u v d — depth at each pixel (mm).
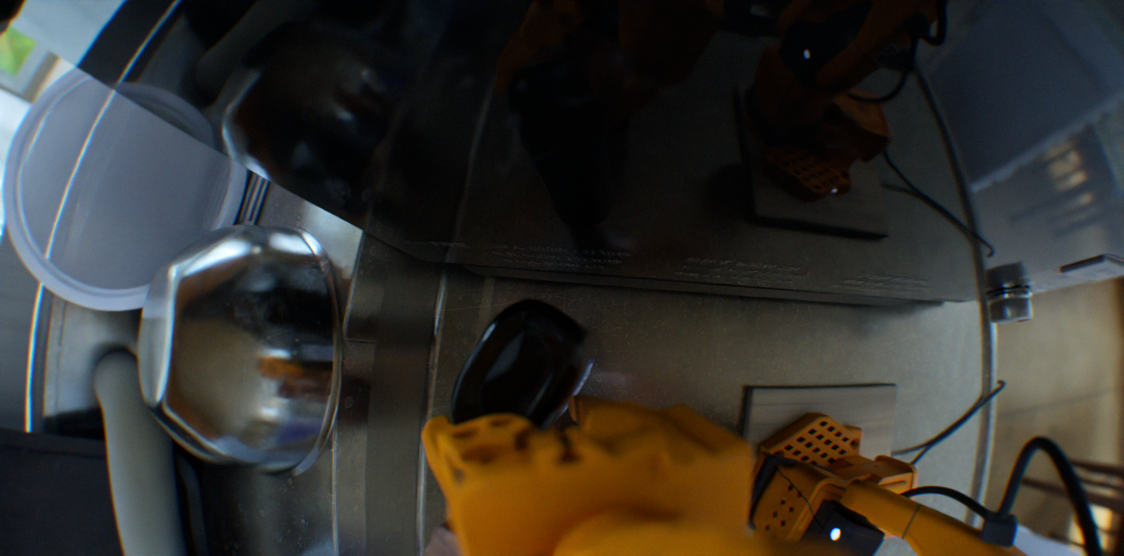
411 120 70
